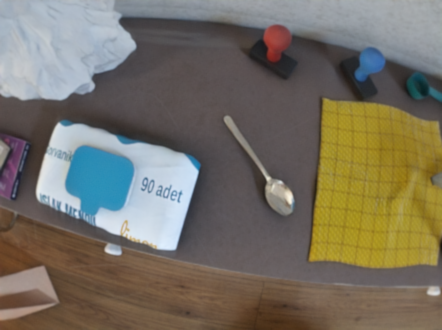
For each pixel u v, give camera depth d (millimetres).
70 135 328
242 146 373
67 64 311
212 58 400
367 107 376
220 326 1047
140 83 397
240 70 395
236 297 1070
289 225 351
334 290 1056
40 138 388
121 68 404
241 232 352
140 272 1102
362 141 367
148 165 317
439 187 348
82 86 352
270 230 351
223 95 388
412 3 271
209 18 413
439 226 337
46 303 990
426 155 359
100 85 400
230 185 364
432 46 328
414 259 330
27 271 978
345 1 314
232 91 389
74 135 328
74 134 329
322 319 1033
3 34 290
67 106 396
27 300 900
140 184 314
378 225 342
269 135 375
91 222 317
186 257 348
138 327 1054
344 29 367
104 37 301
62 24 269
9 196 355
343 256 338
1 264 1117
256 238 349
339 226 347
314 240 344
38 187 321
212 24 413
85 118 390
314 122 376
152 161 319
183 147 376
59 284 1096
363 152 364
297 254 343
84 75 326
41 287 1040
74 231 358
